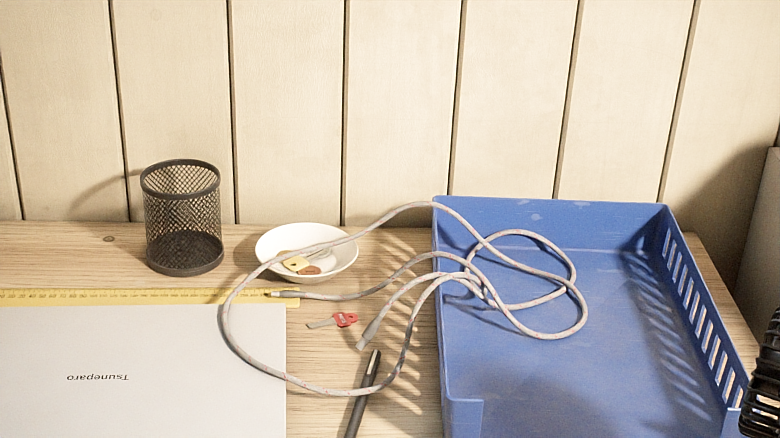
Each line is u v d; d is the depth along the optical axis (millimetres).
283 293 1063
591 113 1150
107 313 1006
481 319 1050
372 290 1070
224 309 1007
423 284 1108
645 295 1097
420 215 1208
